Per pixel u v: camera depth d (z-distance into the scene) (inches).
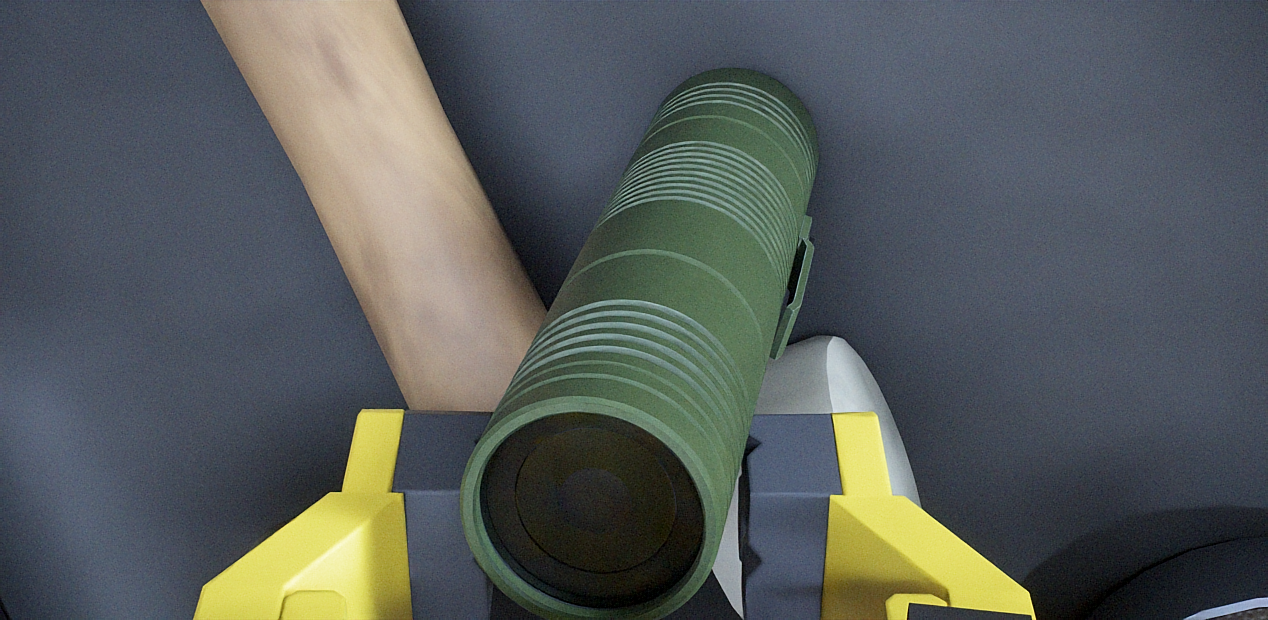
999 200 11.26
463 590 8.07
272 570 7.29
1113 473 11.79
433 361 11.03
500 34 11.38
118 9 11.73
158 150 12.04
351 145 10.65
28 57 11.95
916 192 11.32
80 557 13.34
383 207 10.75
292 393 12.55
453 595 8.09
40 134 12.14
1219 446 11.61
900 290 11.57
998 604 7.14
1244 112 10.82
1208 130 10.89
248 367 12.53
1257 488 11.67
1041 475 11.88
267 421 12.66
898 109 11.15
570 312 8.04
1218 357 11.40
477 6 11.34
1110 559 12.02
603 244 8.75
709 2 11.10
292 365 12.47
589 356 7.46
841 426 8.20
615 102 11.42
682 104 10.66
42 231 12.41
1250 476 11.65
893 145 11.24
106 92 11.95
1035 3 10.79
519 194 11.75
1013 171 11.18
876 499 7.76
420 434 8.13
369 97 10.56
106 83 11.93
